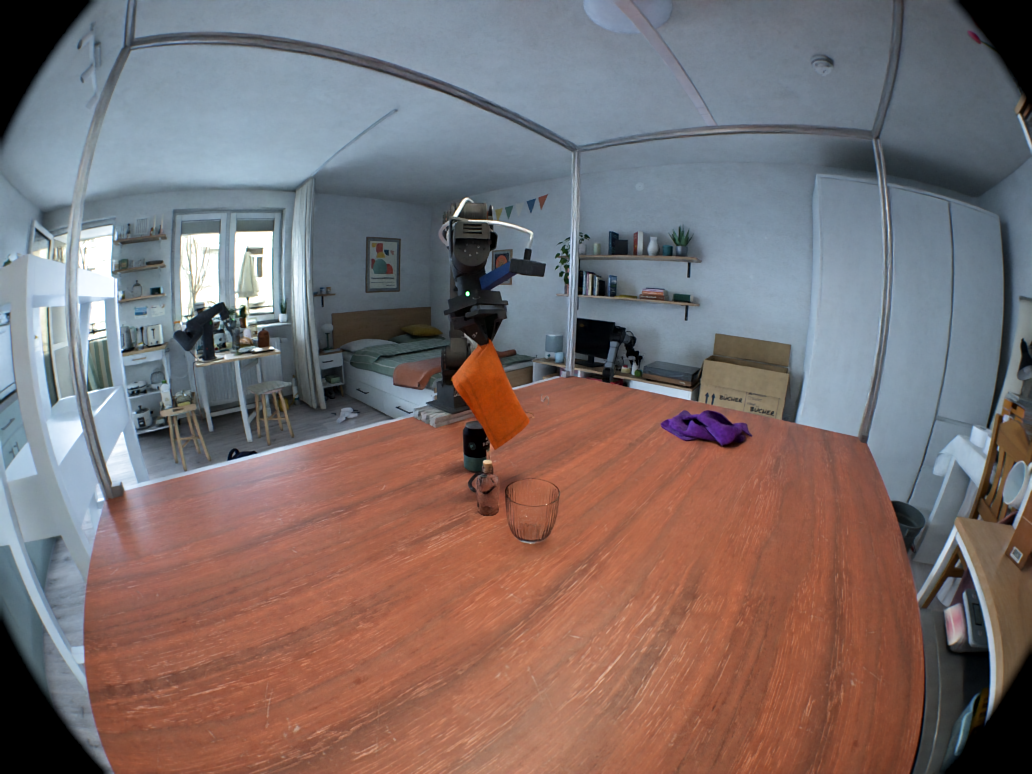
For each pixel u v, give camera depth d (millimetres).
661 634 356
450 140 2388
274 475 675
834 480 668
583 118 1983
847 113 1079
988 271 799
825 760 119
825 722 166
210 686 194
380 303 4382
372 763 182
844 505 562
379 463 788
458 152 2656
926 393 1263
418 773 182
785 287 2272
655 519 605
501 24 1049
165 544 377
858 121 1093
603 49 1199
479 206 605
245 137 1677
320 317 3786
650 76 1374
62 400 739
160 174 1668
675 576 457
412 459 820
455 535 559
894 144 1093
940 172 1013
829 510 556
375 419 3217
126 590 248
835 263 1566
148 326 2052
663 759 193
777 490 663
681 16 858
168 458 1958
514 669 317
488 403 618
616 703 268
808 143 1597
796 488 660
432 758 201
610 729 237
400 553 501
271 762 143
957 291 1018
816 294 1764
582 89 1606
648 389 2760
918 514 1079
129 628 194
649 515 618
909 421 1358
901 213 1191
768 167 2127
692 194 2588
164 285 2304
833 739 139
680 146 2220
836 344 1649
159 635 217
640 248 2837
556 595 435
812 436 947
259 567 407
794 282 2217
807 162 1875
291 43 521
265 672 246
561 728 243
